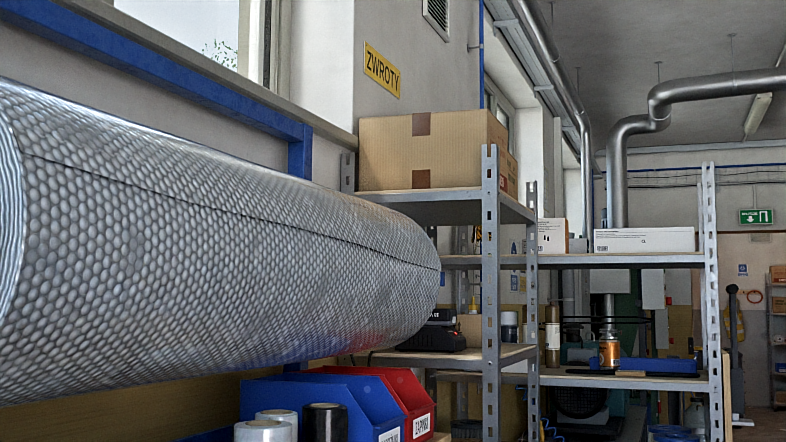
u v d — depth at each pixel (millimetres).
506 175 2091
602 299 5873
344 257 1032
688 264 2416
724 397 2233
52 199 547
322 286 970
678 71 5709
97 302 598
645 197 8456
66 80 1071
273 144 1631
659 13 4574
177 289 688
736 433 9188
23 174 527
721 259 11898
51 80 1045
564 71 4620
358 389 1334
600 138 8036
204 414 1364
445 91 2924
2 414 954
